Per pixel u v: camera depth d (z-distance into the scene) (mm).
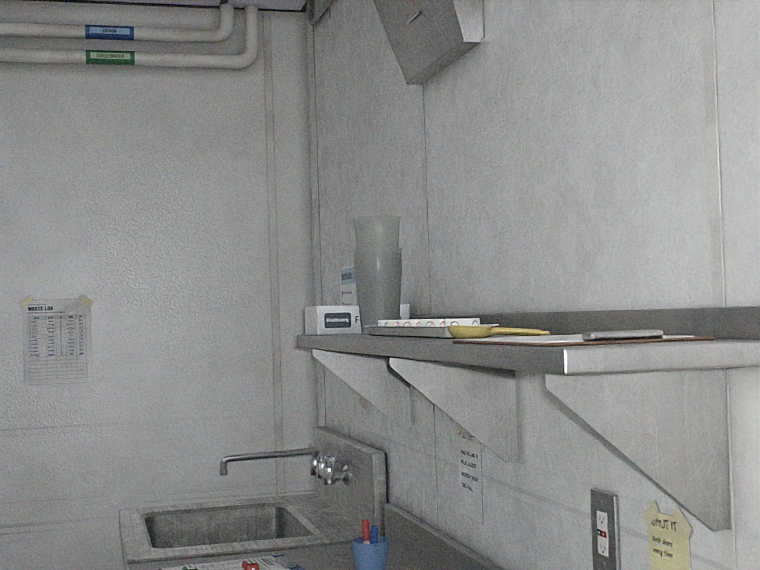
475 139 2228
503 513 2129
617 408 1326
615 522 1659
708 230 1403
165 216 3733
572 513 1822
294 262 3847
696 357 1246
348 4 3253
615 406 1325
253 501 3583
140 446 3686
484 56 2167
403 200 2743
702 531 1435
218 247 3777
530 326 1945
